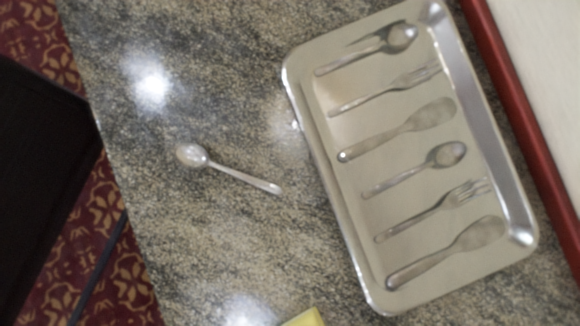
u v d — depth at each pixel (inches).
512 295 19.14
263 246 19.12
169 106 19.58
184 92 19.64
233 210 19.23
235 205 19.25
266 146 19.50
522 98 18.70
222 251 19.07
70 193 30.41
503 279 19.19
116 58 19.72
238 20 19.98
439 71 19.22
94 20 19.85
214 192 19.28
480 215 19.33
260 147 19.49
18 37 54.94
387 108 19.67
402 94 19.74
